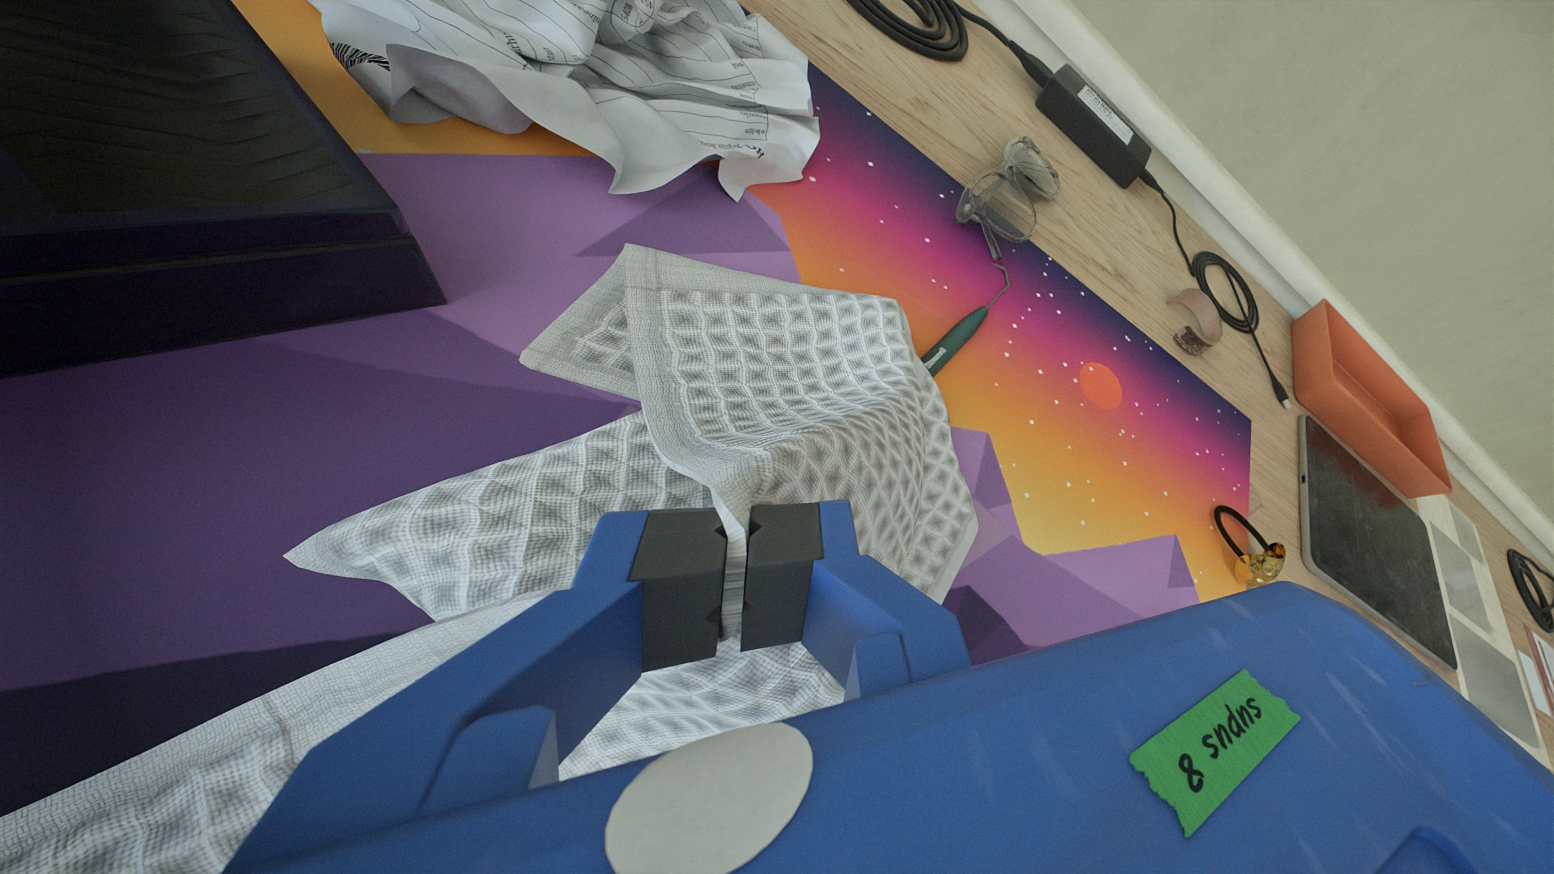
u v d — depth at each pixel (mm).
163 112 107
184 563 110
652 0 195
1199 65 475
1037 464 271
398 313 146
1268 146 516
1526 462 780
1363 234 564
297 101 120
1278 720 66
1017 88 431
